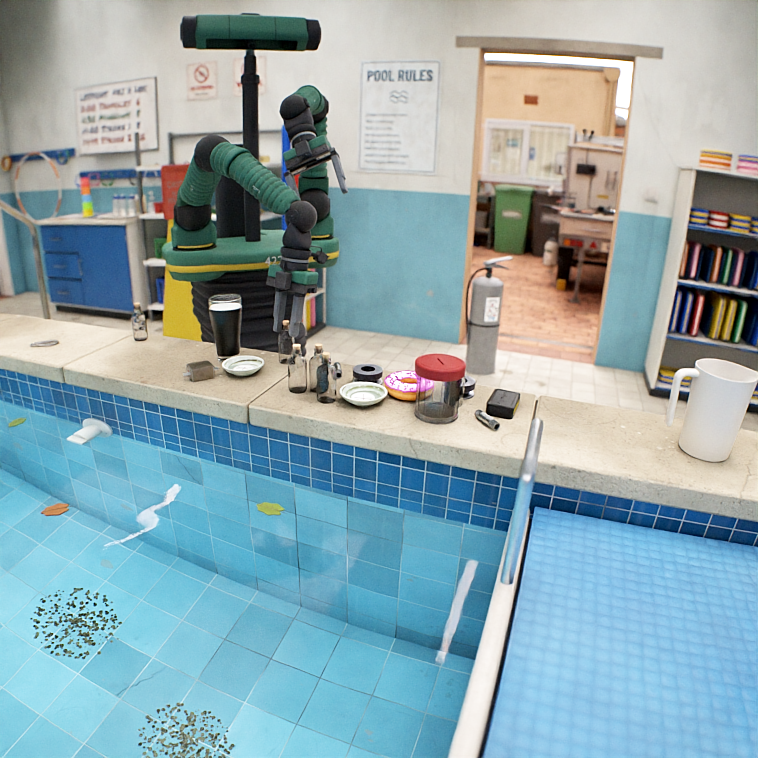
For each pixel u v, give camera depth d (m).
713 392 0.879
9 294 5.354
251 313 1.704
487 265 3.343
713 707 0.568
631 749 0.528
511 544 0.754
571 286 6.264
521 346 4.144
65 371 1.255
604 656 0.654
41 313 4.711
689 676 0.615
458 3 3.177
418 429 1.020
